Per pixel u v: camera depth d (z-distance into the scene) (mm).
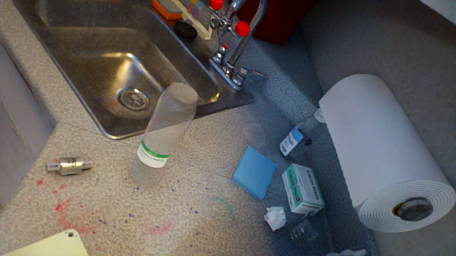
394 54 750
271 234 633
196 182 632
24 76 632
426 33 681
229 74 943
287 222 676
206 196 620
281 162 809
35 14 738
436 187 443
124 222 506
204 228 569
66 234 401
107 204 513
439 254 498
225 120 816
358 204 478
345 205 694
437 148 564
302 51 1147
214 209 608
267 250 602
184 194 598
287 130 926
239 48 896
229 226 598
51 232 446
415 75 668
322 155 836
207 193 626
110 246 471
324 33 1116
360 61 864
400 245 564
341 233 676
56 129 563
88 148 566
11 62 715
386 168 464
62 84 638
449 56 607
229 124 812
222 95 885
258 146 808
